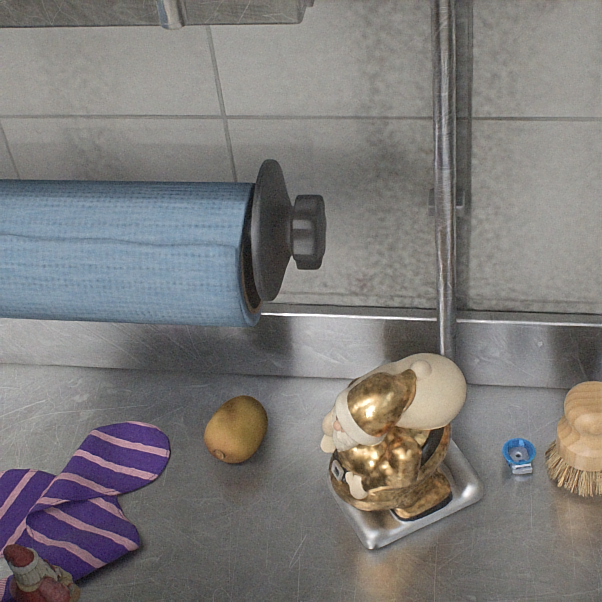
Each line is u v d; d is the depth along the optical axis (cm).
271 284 69.5
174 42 85.1
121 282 69.7
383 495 90.1
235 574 93.3
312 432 103.5
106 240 69.3
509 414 102.7
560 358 101.2
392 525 93.4
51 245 69.9
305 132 89.4
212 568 93.9
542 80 82.7
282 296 103.4
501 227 93.5
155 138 92.1
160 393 108.9
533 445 99.8
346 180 92.3
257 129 89.9
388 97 85.8
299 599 91.0
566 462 94.8
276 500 98.3
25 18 49.9
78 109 91.1
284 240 69.3
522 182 89.8
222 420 99.3
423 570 91.8
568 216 91.6
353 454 89.0
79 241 69.6
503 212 92.3
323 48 83.5
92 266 69.7
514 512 94.9
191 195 70.4
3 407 109.6
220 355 107.9
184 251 68.3
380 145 89.2
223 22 48.5
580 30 79.3
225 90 87.6
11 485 102.1
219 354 107.8
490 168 89.3
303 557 93.8
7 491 101.7
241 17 48.2
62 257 69.9
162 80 87.8
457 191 90.5
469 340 101.3
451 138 83.0
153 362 110.2
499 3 78.7
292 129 89.4
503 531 93.7
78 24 49.7
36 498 100.8
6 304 72.6
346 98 86.5
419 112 86.4
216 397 107.8
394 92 85.4
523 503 95.5
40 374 112.3
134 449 103.8
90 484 100.4
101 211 70.3
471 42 81.3
